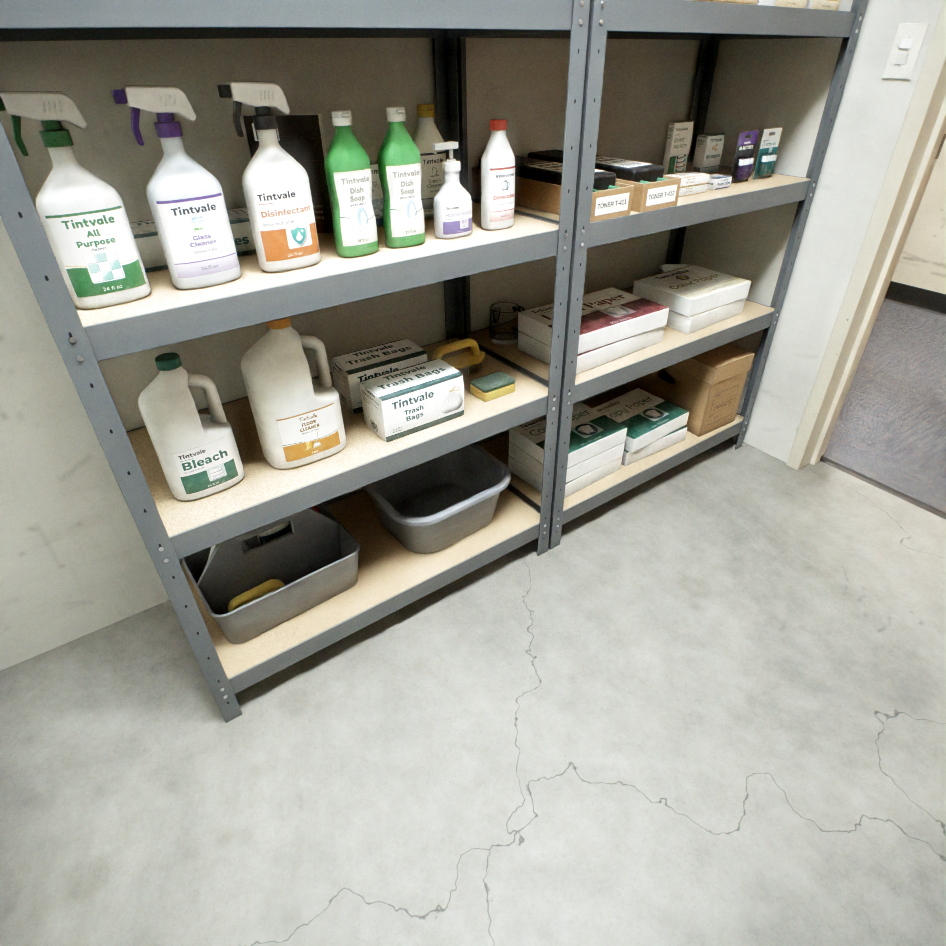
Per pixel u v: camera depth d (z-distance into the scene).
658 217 1.361
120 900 1.025
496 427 1.373
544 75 1.526
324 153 1.134
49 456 1.265
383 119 1.344
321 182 1.151
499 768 1.214
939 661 1.408
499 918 1.000
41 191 0.775
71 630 1.479
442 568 1.520
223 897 1.029
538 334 1.560
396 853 1.085
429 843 1.099
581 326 1.512
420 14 0.863
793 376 1.967
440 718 1.308
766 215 1.855
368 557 1.557
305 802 1.162
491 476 1.672
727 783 1.181
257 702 1.345
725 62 1.792
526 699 1.344
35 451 1.245
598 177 1.263
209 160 1.184
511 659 1.433
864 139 1.571
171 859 1.079
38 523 1.315
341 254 1.053
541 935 0.979
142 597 1.553
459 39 1.312
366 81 1.285
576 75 1.058
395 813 1.143
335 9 0.798
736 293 1.784
